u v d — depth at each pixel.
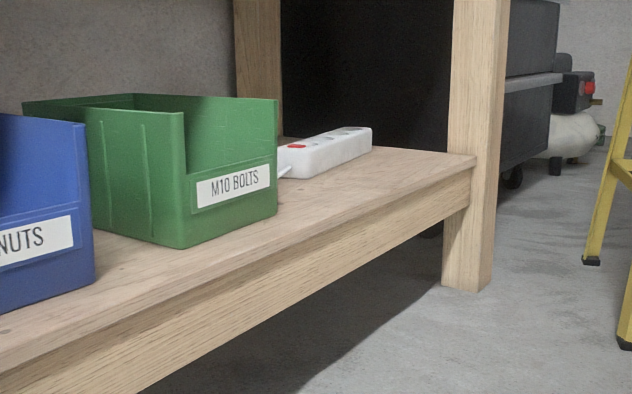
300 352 0.838
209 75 1.251
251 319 0.565
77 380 0.416
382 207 0.748
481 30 0.930
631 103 1.062
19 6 0.911
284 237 0.576
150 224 0.538
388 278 1.102
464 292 1.036
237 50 1.243
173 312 0.481
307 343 0.864
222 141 0.666
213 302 0.518
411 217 0.822
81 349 0.415
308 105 1.384
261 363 0.810
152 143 0.516
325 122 1.365
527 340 0.866
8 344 0.365
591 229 1.133
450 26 1.142
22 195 0.512
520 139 1.504
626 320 0.836
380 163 0.919
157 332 0.470
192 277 0.482
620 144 1.090
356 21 1.263
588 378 0.766
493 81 0.947
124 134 0.535
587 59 2.806
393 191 0.749
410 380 0.765
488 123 0.956
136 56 1.096
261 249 0.550
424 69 1.192
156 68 1.137
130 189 0.548
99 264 0.499
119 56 1.067
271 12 1.221
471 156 0.970
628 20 2.672
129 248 0.539
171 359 0.487
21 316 0.403
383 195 0.729
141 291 0.443
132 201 0.551
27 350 0.373
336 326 0.915
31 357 0.376
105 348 0.431
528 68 1.477
